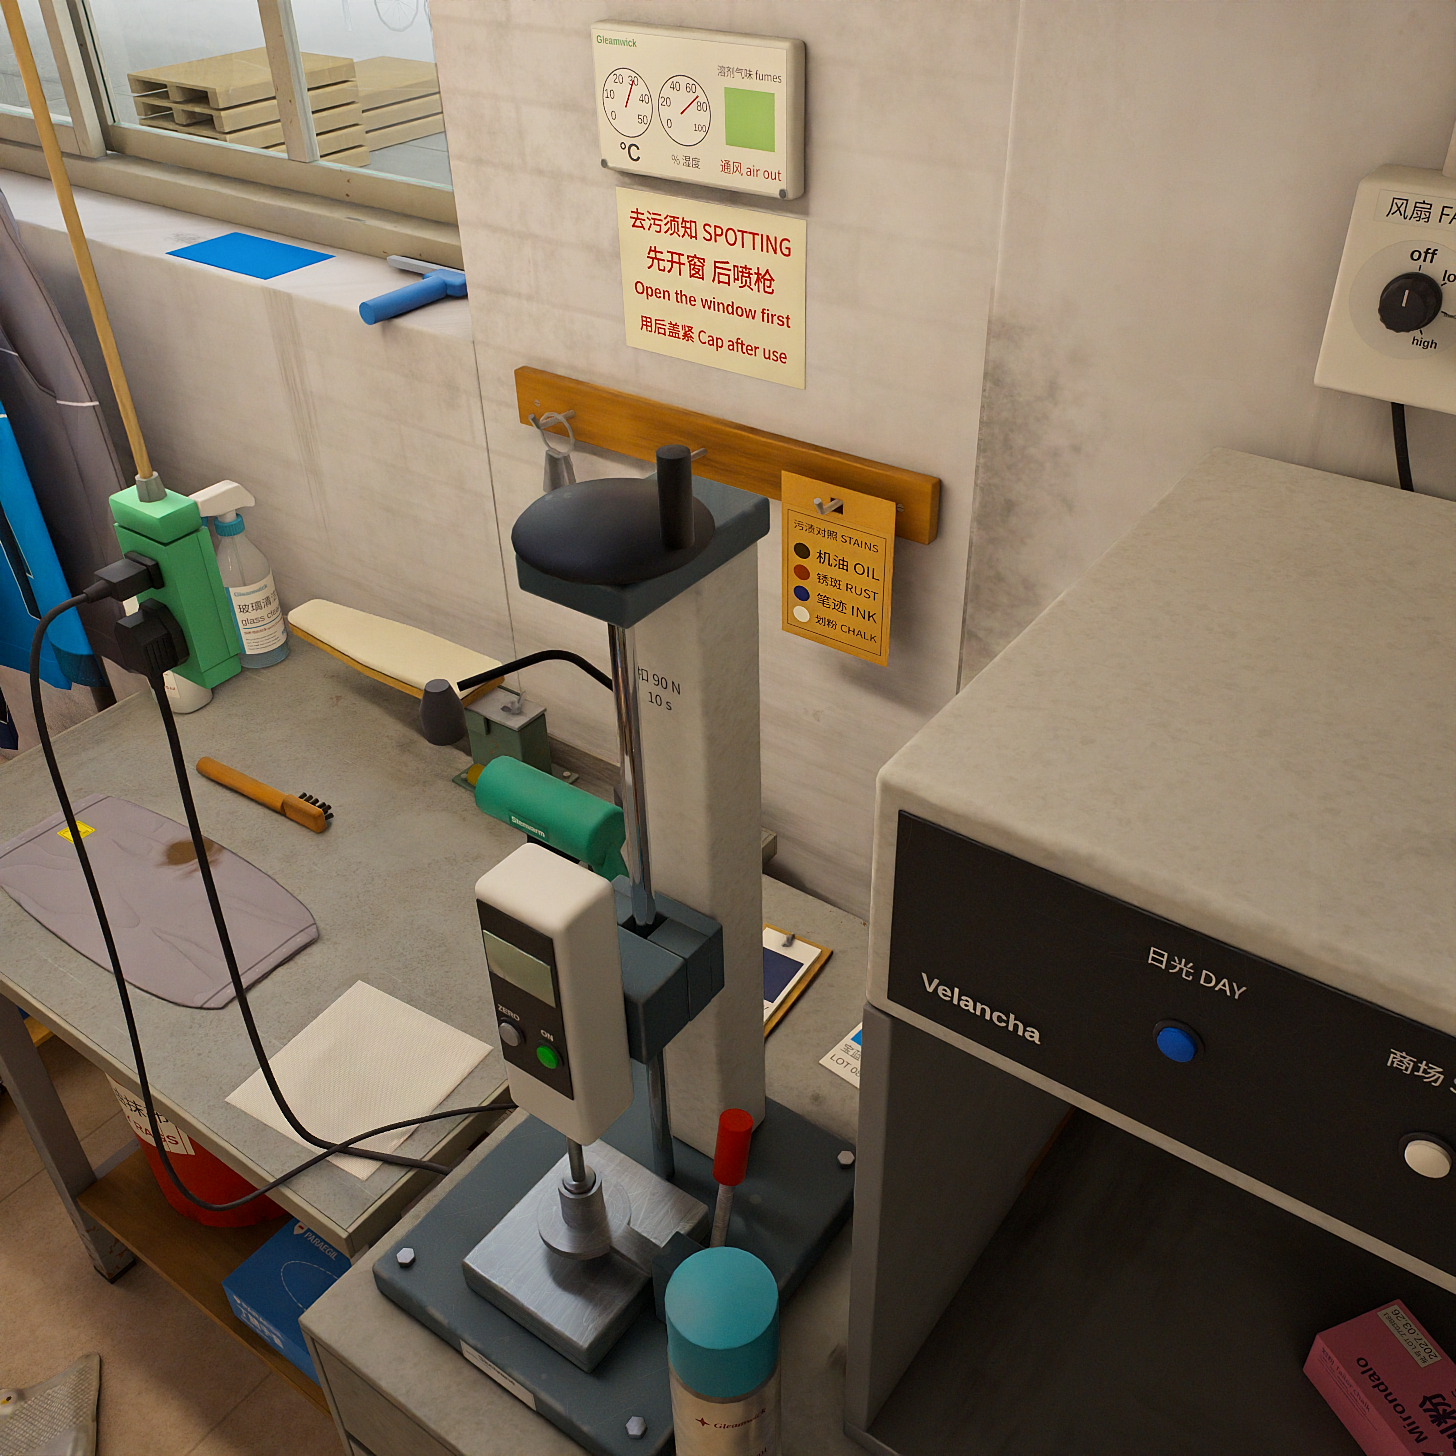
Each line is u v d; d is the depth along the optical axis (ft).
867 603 4.206
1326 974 1.721
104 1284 6.511
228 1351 6.226
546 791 4.248
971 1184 3.077
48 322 5.362
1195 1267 3.352
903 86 3.502
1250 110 2.691
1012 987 2.059
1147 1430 3.033
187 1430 5.937
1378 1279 3.316
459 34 4.268
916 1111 2.557
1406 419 2.797
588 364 4.625
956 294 3.696
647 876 2.946
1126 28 2.752
